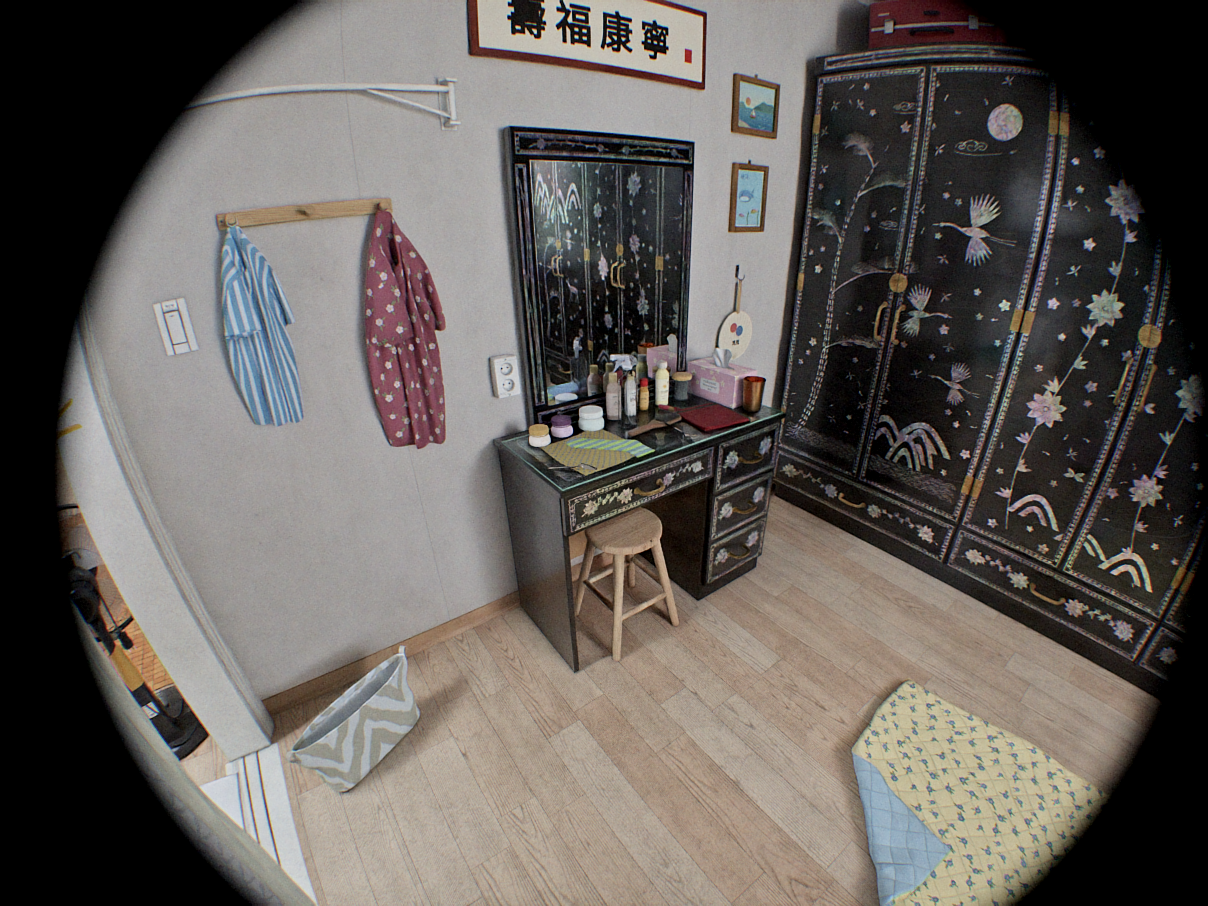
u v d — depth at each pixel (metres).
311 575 1.385
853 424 2.098
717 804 1.244
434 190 1.213
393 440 1.369
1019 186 1.356
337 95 0.999
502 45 1.144
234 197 0.959
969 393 1.683
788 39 1.673
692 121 1.581
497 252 1.375
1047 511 1.569
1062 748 1.296
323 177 1.053
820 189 1.893
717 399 1.833
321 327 1.176
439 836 1.158
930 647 1.695
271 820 1.142
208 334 1.028
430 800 1.241
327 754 1.178
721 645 1.733
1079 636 1.579
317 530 1.352
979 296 1.561
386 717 1.333
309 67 0.937
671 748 1.392
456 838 1.156
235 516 1.202
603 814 1.224
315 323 1.164
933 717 1.428
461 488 1.585
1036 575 1.648
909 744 1.357
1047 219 1.326
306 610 1.411
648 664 1.662
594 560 2.084
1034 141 1.272
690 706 1.516
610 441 1.532
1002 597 1.789
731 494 1.758
